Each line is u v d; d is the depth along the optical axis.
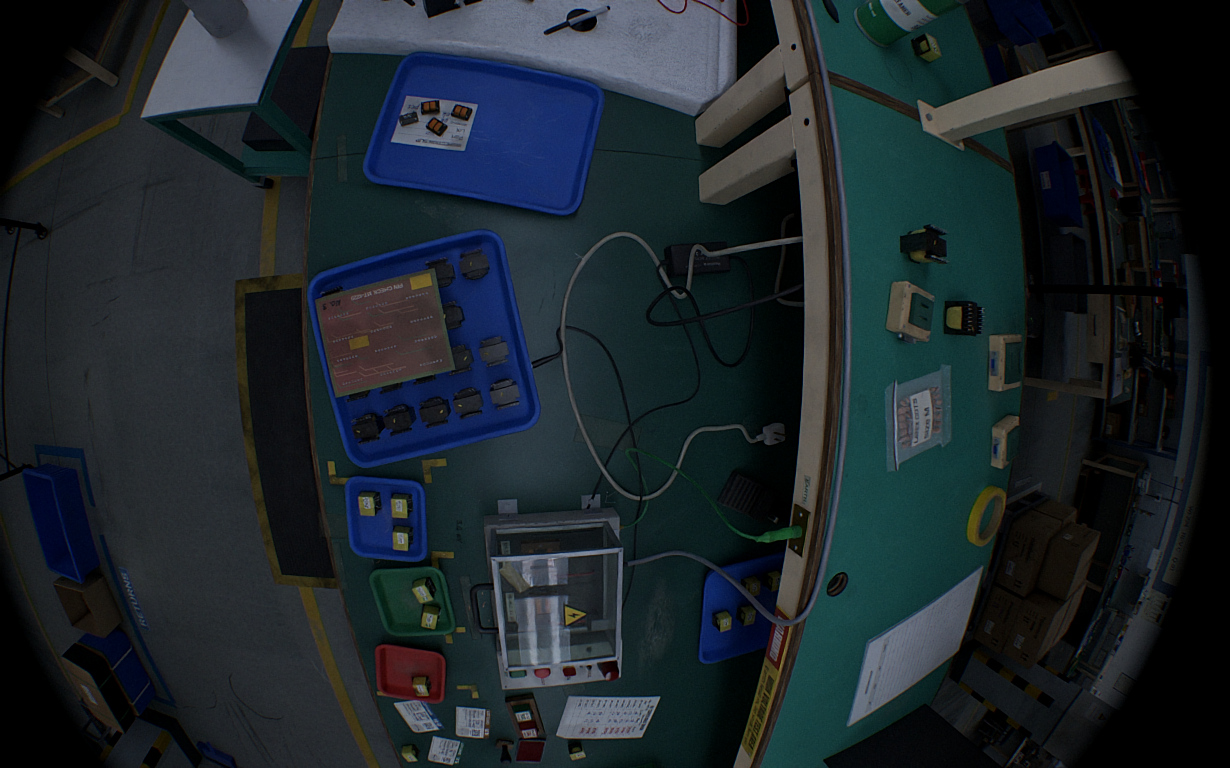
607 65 0.650
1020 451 2.145
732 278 0.773
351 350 0.615
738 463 0.818
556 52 0.632
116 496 1.178
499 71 0.637
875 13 0.360
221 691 1.351
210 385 1.255
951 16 0.432
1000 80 1.714
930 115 0.422
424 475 0.712
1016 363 0.471
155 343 1.181
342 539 0.696
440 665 0.740
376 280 0.659
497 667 0.780
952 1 0.262
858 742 0.566
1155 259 1.612
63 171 0.904
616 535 0.738
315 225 0.629
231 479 1.305
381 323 0.620
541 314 0.719
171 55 0.513
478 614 0.633
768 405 0.816
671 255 0.713
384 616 0.702
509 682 0.704
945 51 0.433
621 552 0.636
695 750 0.918
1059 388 1.713
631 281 0.740
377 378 0.628
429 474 0.713
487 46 0.606
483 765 0.808
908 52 0.418
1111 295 1.261
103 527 1.164
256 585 1.359
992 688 1.913
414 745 0.761
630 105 0.701
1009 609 1.883
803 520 0.486
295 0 0.569
